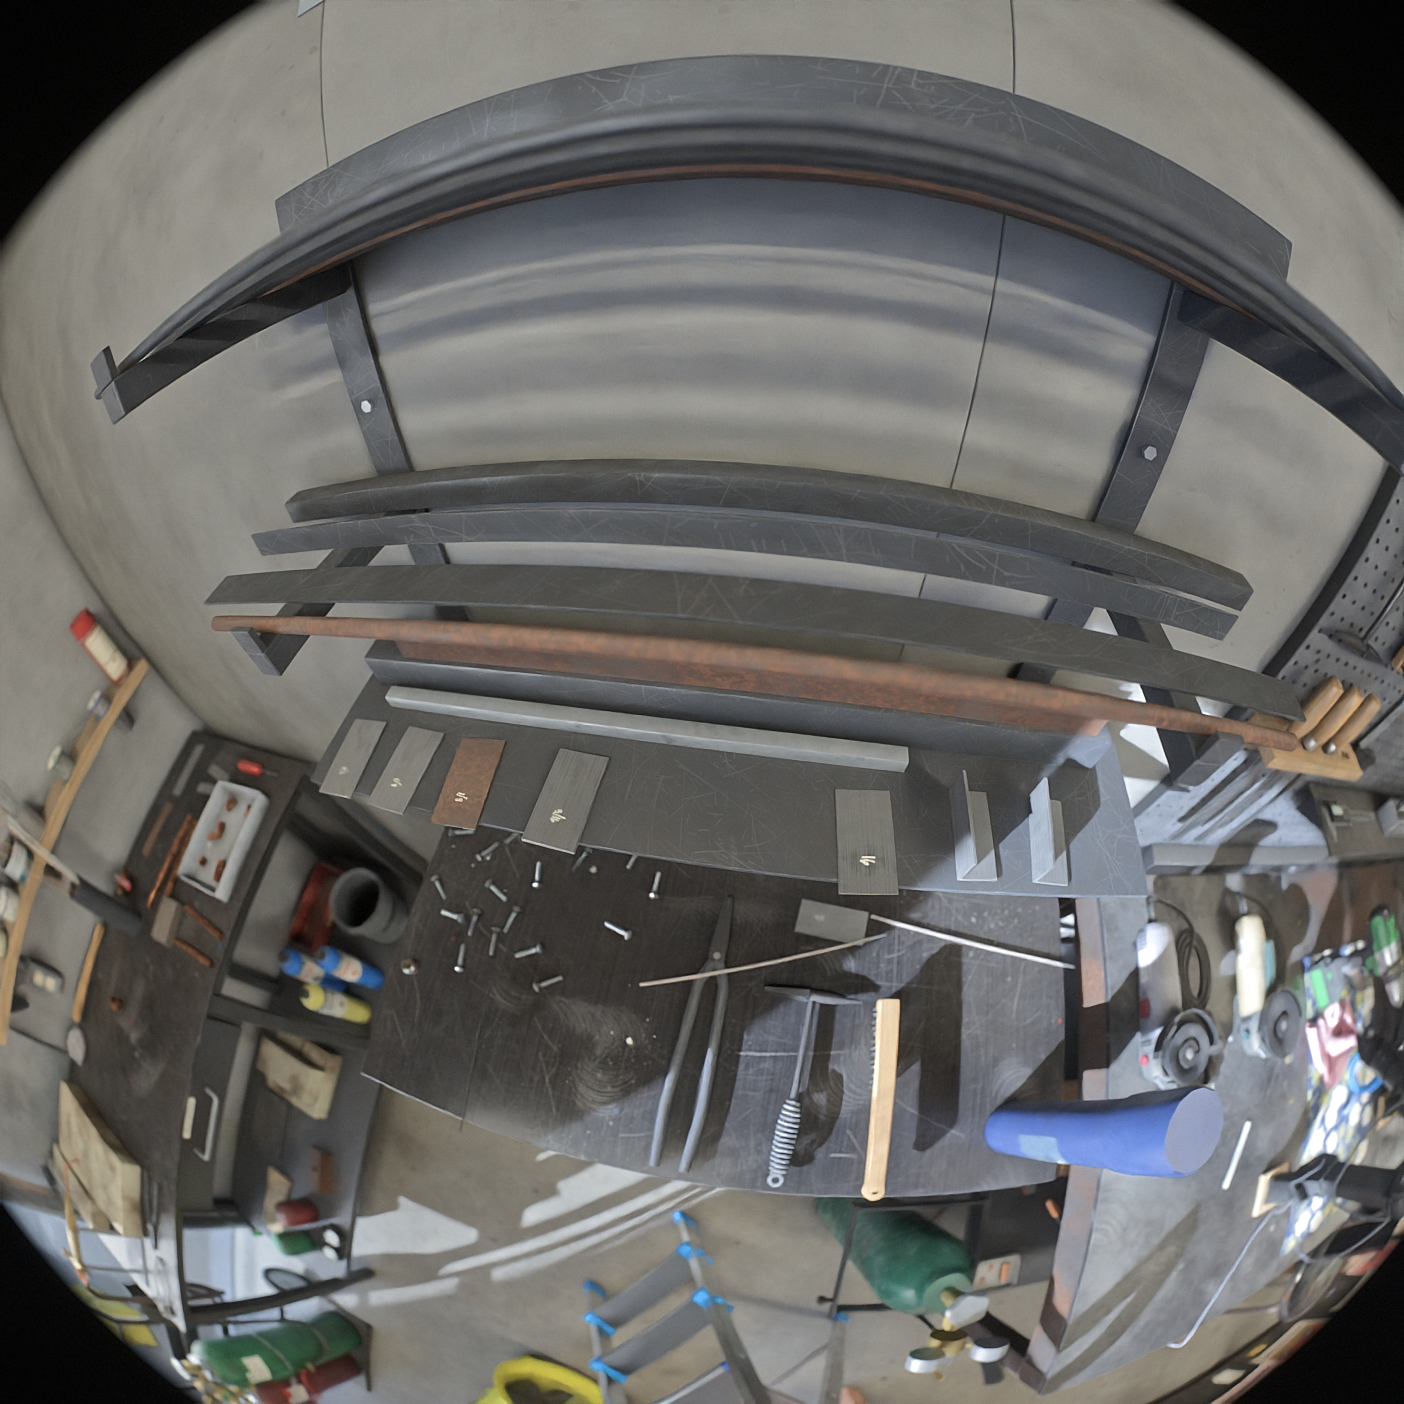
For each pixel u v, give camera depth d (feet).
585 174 0.449
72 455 1.027
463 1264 2.825
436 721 1.733
